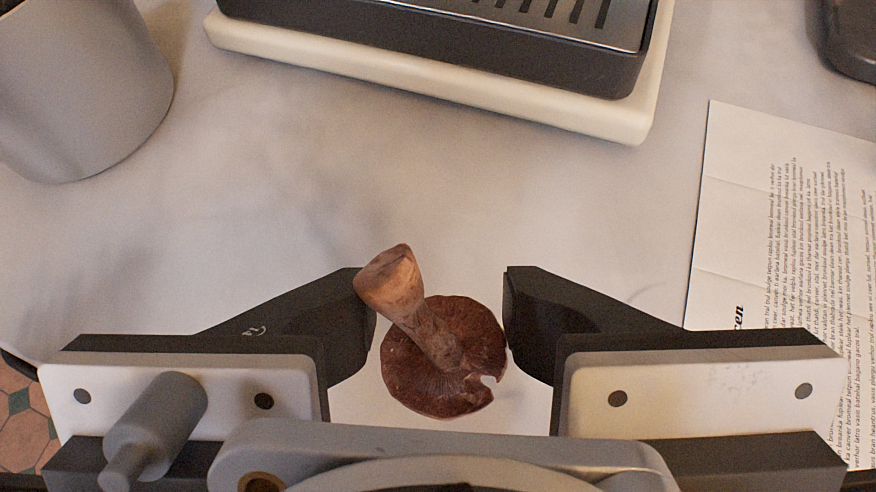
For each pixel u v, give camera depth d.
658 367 0.071
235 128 0.310
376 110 0.310
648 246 0.257
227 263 0.265
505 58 0.256
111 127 0.280
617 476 0.055
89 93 0.258
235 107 0.319
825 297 0.237
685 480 0.068
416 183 0.283
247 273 0.261
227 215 0.279
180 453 0.074
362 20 0.269
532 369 0.128
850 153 0.277
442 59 0.273
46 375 0.073
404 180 0.284
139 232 0.277
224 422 0.075
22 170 0.282
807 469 0.067
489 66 0.265
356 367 0.131
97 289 0.261
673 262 0.252
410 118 0.306
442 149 0.293
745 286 0.242
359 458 0.055
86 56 0.246
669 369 0.071
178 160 0.301
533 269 0.143
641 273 0.250
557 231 0.264
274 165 0.294
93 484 0.070
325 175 0.289
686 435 0.075
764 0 0.346
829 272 0.243
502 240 0.263
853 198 0.262
